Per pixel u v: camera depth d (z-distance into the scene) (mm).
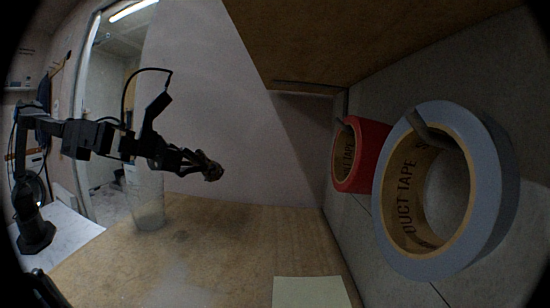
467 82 83
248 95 533
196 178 577
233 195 586
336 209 428
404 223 104
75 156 133
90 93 1459
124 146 202
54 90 474
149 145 238
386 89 227
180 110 538
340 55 213
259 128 550
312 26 148
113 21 887
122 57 1961
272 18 138
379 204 116
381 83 241
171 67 511
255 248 342
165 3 456
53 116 509
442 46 103
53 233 139
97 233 276
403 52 157
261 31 166
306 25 148
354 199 326
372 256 217
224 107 539
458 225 87
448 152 113
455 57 90
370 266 214
